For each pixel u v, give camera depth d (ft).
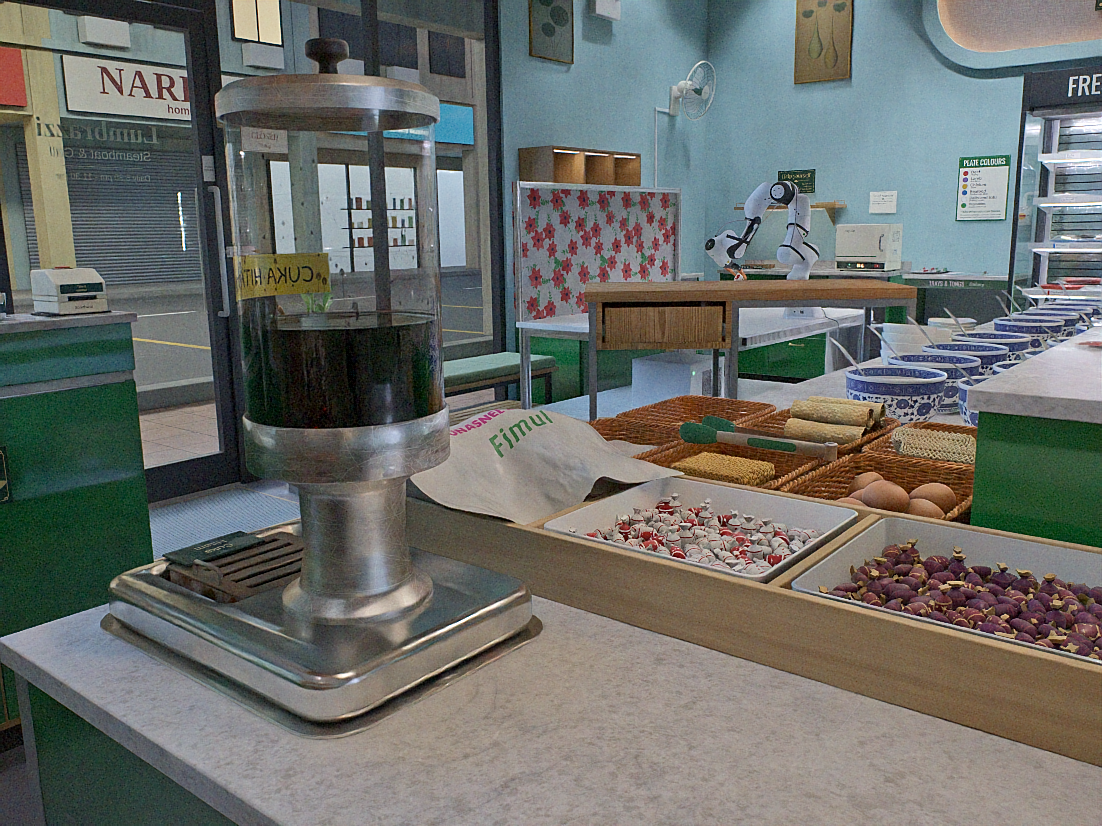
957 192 20.449
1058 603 2.454
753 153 23.365
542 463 3.504
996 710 2.168
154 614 2.661
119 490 7.415
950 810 1.906
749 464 3.939
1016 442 2.977
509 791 1.993
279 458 2.369
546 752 2.140
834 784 2.000
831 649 2.409
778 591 2.485
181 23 13.055
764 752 2.126
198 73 13.329
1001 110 19.681
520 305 15.971
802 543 3.140
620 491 3.486
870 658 2.345
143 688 2.471
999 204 19.954
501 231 18.561
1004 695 2.151
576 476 3.407
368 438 2.352
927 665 2.255
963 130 20.211
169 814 2.288
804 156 22.545
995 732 2.178
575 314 17.312
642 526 3.296
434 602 2.638
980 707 2.191
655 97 22.139
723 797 1.961
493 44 17.819
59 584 7.127
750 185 23.551
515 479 3.526
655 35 21.862
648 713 2.304
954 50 19.894
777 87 22.701
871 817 1.887
